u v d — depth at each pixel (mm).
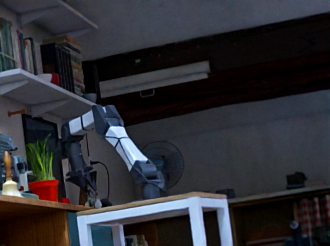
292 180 5049
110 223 3415
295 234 4448
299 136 5293
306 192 4890
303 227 4877
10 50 3691
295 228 4428
